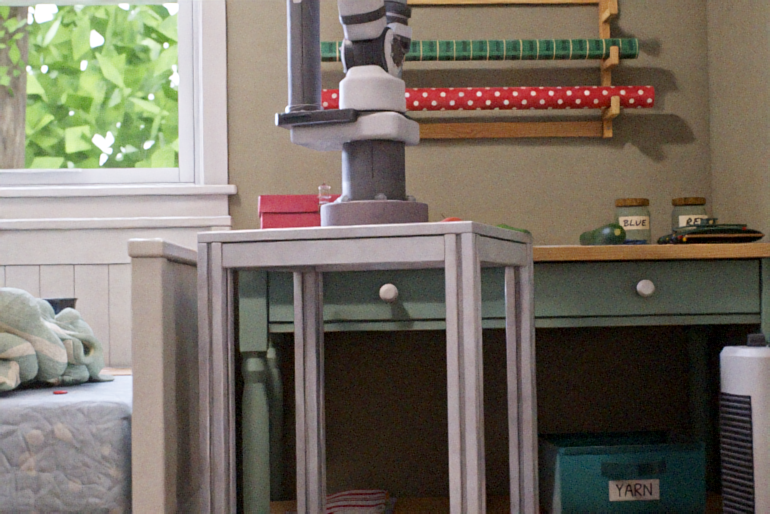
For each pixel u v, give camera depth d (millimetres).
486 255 1636
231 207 2654
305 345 2021
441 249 1575
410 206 1750
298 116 1779
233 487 1699
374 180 1766
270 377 2564
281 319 2116
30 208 2624
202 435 1685
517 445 1882
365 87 1771
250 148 2661
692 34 2713
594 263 2142
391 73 1798
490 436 2654
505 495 2565
